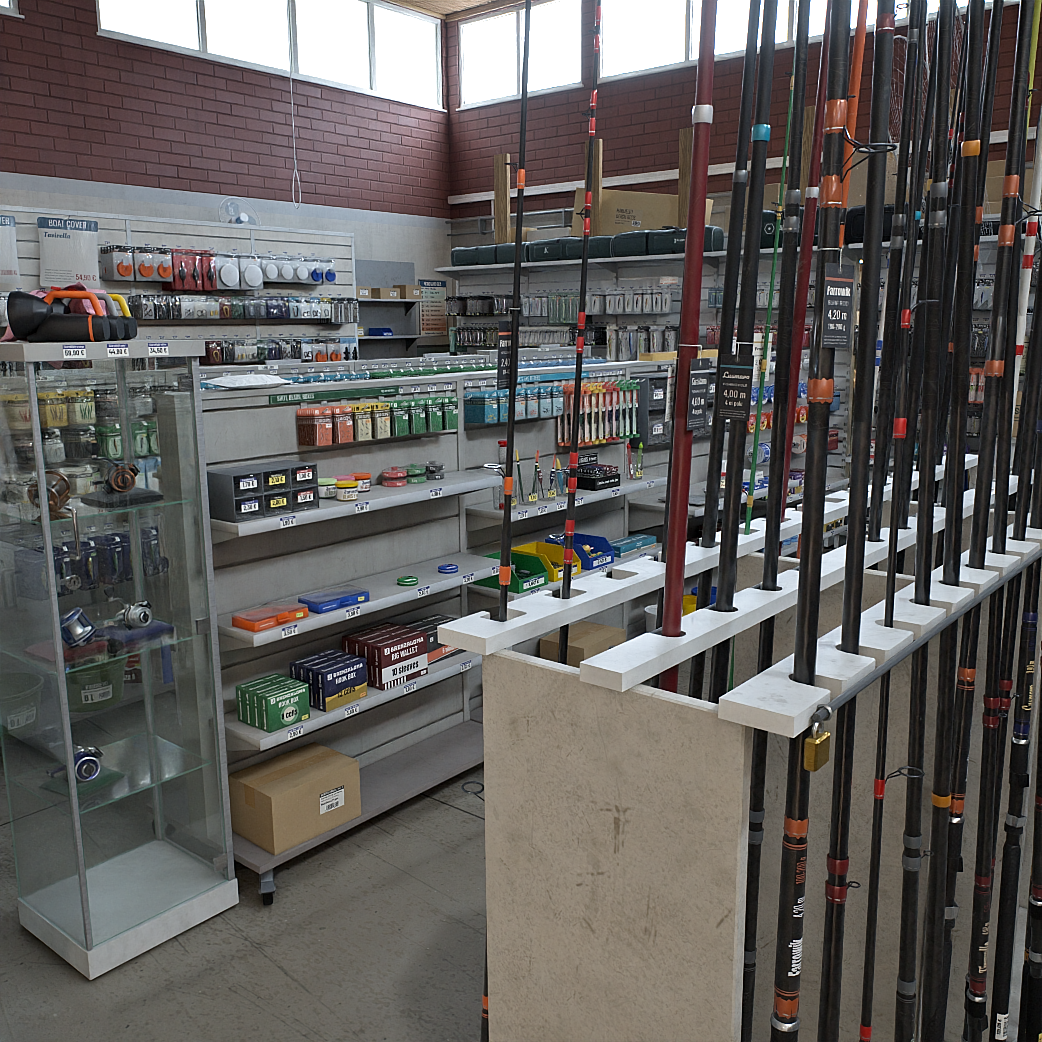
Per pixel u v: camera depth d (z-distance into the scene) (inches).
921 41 37.66
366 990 92.92
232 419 107.12
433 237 437.05
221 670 109.75
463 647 40.74
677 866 36.11
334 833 112.34
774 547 46.24
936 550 67.74
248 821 109.47
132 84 325.24
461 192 437.39
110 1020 89.22
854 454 37.19
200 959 97.70
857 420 37.00
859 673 35.79
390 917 104.32
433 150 431.13
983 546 50.28
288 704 106.54
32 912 100.37
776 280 277.43
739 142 50.59
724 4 351.21
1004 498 52.92
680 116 365.48
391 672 117.71
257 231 284.46
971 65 41.54
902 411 39.79
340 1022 88.70
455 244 444.21
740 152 50.64
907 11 312.05
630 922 37.93
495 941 42.93
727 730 33.89
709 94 36.00
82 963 94.47
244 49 358.30
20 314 86.17
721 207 360.71
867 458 37.10
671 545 39.34
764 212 266.46
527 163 412.43
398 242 421.71
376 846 118.53
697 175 36.52
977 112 41.94
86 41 312.31
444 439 132.69
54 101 306.93
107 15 319.17
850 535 37.55
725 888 34.93
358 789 114.72
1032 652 60.75
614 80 379.92
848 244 254.85
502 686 40.33
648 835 36.74
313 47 380.88
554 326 328.40
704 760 34.67
